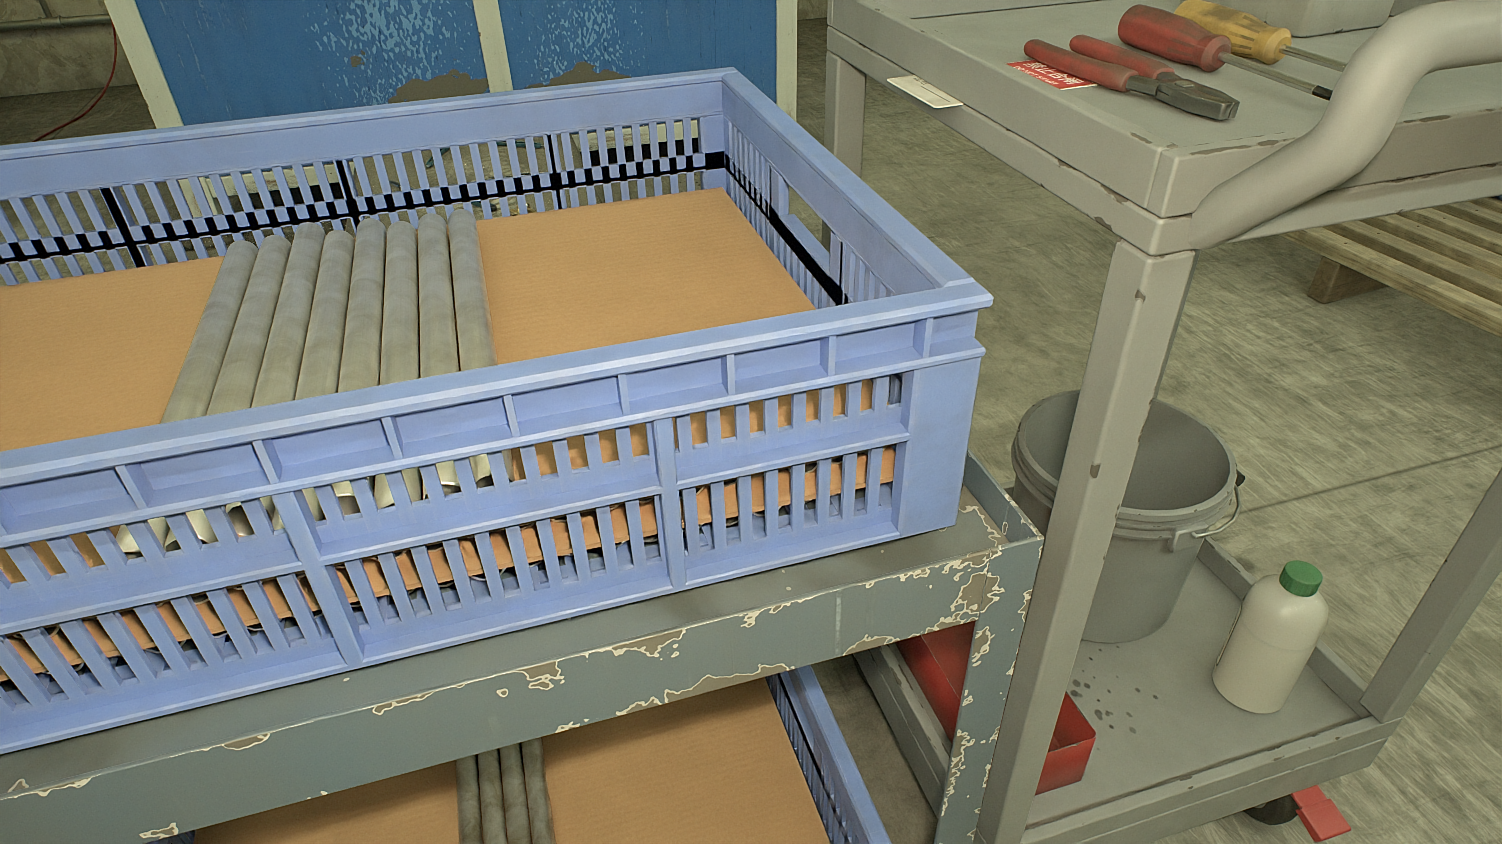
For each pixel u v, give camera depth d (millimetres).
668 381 377
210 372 486
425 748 397
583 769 875
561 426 362
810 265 567
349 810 846
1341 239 1871
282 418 324
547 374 345
